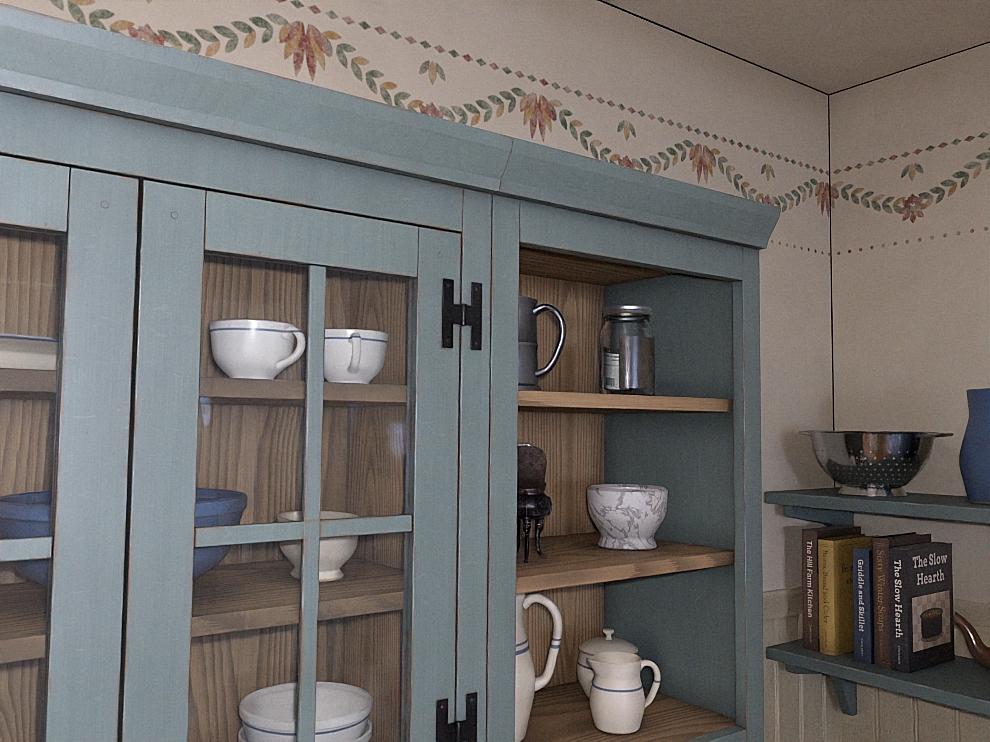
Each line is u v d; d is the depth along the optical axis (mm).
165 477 756
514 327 996
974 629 1529
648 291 1429
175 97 757
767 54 1781
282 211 833
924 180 1802
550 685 1398
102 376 730
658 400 1178
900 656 1579
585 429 1470
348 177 878
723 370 1299
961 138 1746
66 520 708
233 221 804
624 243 1110
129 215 749
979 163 1715
